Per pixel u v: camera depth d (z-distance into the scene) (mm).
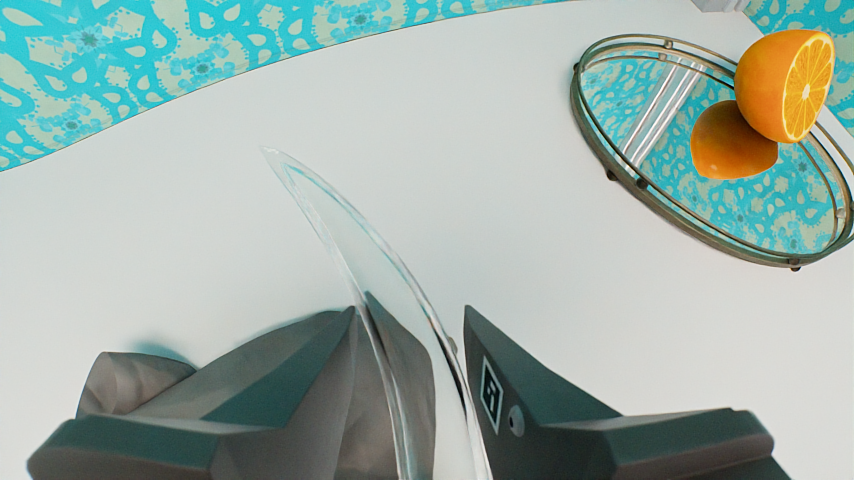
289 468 69
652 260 303
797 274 297
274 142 344
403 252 306
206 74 361
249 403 74
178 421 58
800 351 272
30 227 315
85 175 336
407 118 352
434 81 368
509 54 382
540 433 69
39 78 282
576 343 281
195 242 309
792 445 244
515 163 335
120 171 336
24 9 239
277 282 297
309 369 87
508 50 384
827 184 319
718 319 285
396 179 329
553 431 64
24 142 325
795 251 292
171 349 277
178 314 287
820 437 246
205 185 329
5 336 275
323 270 301
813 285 293
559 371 274
